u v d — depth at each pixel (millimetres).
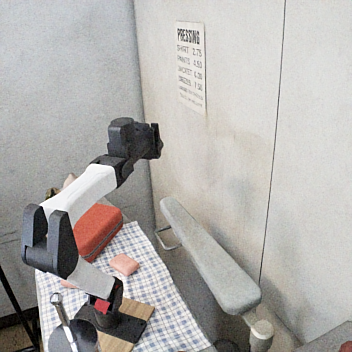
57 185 1646
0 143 1442
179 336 836
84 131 1581
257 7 681
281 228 810
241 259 1055
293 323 854
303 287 778
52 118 1491
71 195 630
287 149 717
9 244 1678
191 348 803
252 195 901
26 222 588
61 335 568
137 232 1225
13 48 1294
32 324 1765
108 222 1156
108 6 1371
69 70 1427
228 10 781
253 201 903
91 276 714
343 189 593
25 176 1558
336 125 572
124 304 923
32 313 1934
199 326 861
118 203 1841
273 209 823
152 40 1304
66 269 593
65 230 576
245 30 742
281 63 666
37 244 595
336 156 590
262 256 932
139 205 1904
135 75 1559
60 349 543
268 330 710
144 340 831
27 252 593
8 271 1745
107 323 826
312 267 730
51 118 1489
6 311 1855
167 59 1212
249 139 847
